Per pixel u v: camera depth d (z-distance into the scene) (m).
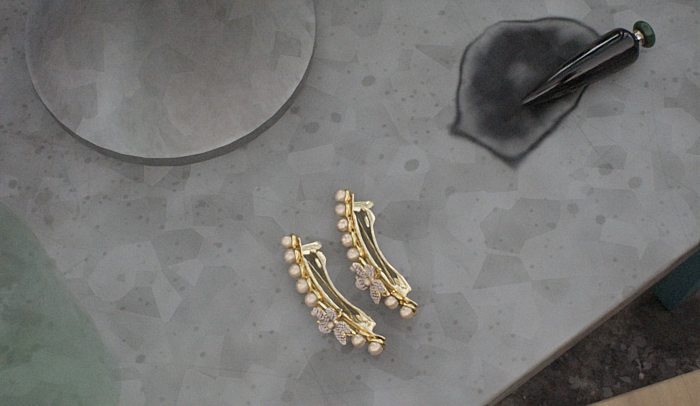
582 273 0.611
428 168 0.634
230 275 0.608
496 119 0.645
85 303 0.600
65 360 0.588
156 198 0.624
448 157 0.636
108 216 0.620
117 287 0.604
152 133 0.616
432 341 0.595
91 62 0.606
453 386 0.586
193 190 0.626
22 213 0.620
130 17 0.584
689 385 0.627
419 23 0.670
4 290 0.602
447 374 0.588
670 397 0.624
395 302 0.589
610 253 0.616
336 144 0.639
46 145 0.636
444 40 0.666
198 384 0.584
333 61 0.659
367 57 0.661
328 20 0.670
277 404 0.581
